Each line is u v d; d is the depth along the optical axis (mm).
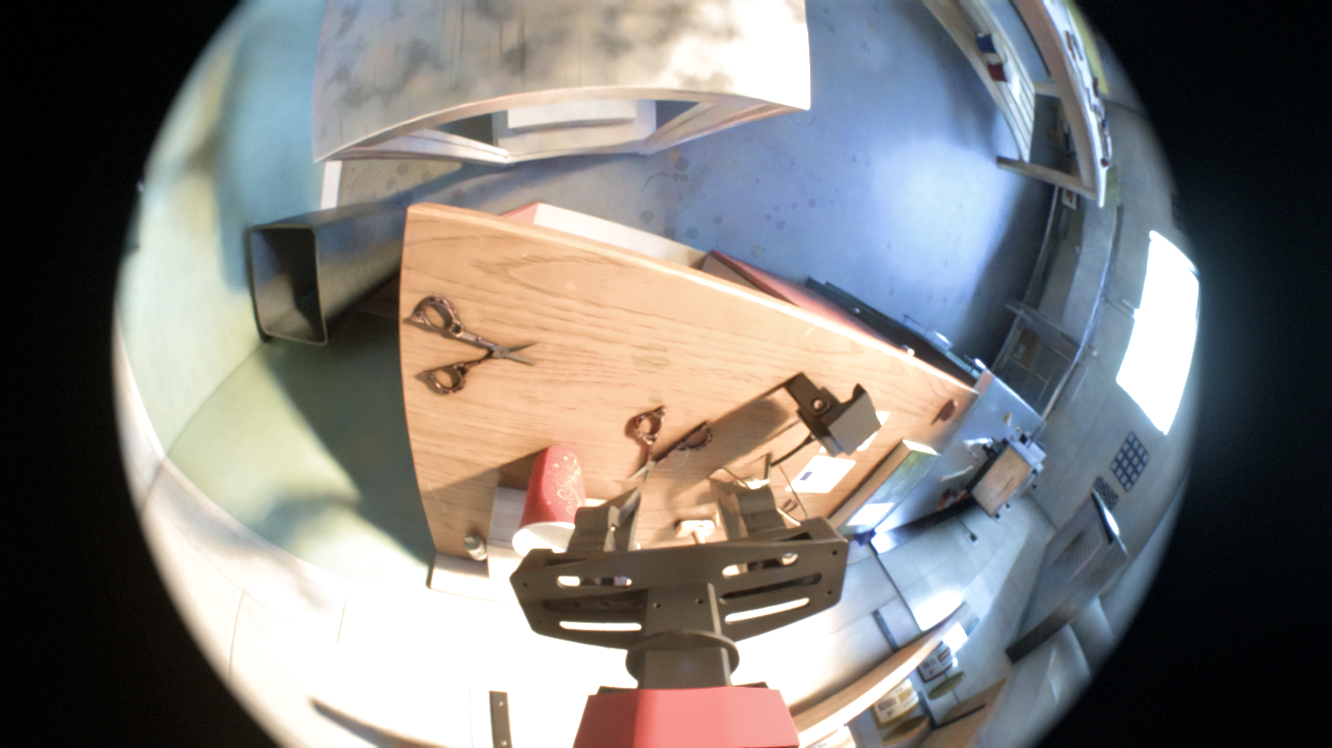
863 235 1281
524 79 188
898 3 663
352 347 743
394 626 279
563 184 977
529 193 966
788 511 528
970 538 870
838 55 846
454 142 426
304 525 306
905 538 813
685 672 68
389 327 905
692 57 203
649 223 1103
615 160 972
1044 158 1173
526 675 314
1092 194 492
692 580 113
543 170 939
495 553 296
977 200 1290
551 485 289
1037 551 822
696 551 112
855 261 1341
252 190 323
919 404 477
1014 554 797
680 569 113
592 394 319
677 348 313
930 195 1229
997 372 1984
